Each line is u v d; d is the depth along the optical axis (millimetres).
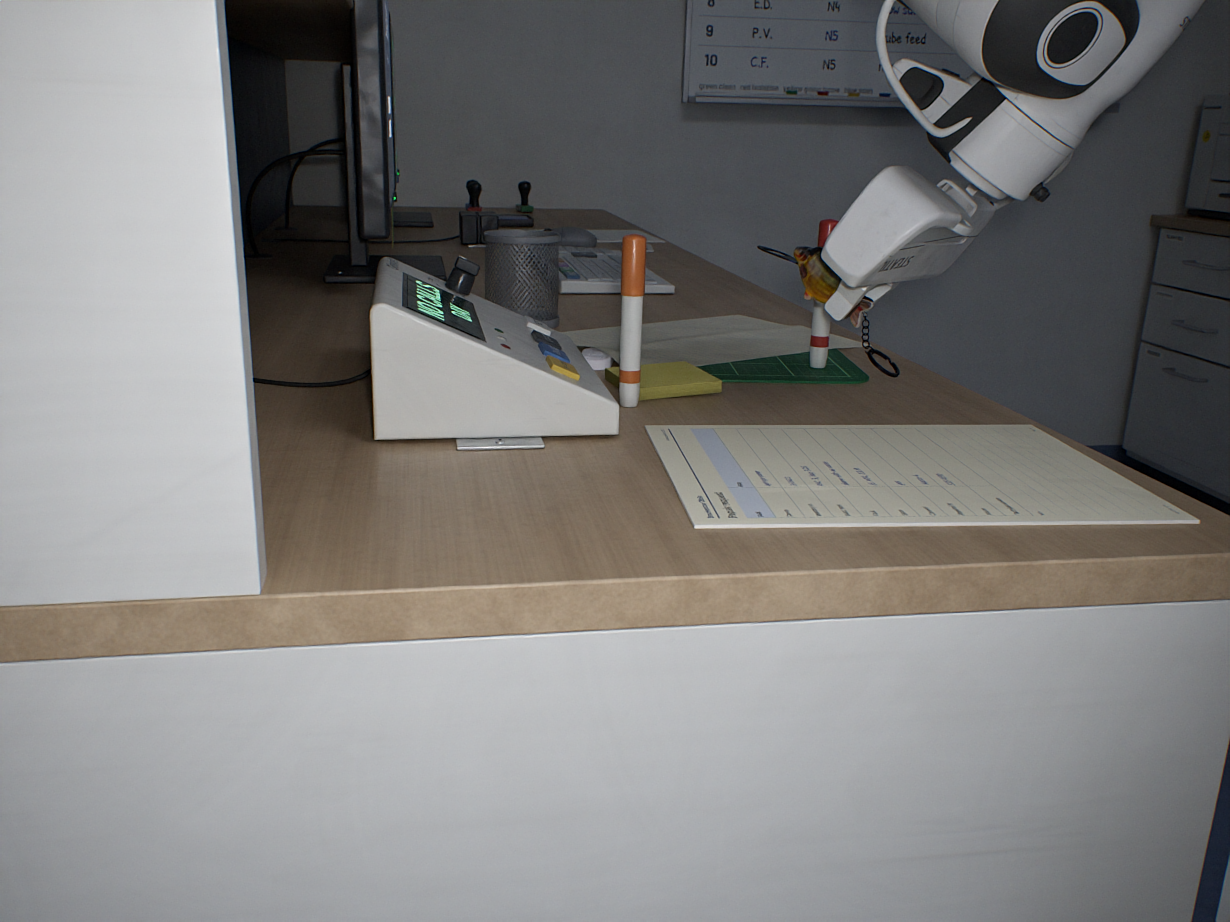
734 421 842
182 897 560
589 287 1420
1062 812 639
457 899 588
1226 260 2766
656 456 749
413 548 580
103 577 504
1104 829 647
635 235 835
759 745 591
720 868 610
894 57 2766
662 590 553
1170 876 667
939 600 582
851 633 579
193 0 441
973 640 593
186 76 448
